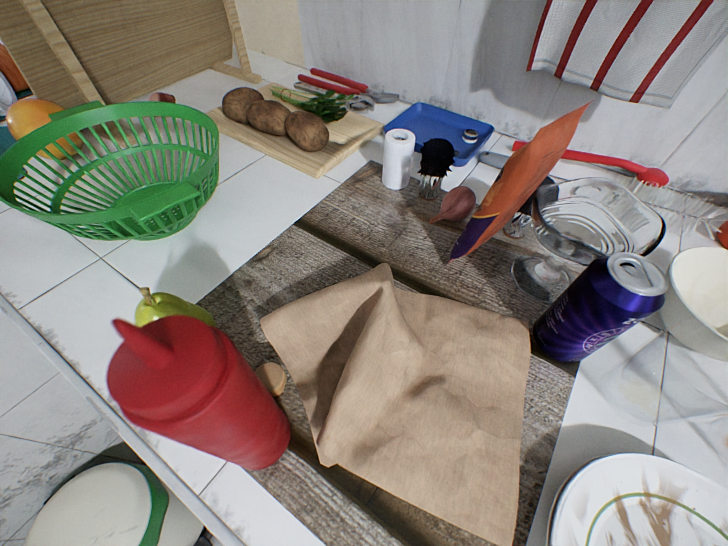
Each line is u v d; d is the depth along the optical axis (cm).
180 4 56.7
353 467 25.0
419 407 28.9
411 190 49.4
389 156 45.1
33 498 70.8
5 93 59.0
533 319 36.2
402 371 30.7
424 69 60.7
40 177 49.1
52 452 69.2
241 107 54.0
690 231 45.6
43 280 37.7
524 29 48.5
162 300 26.4
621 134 50.4
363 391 26.4
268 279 38.5
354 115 60.1
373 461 25.4
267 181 49.9
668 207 43.0
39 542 64.7
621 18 36.8
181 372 13.5
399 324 30.1
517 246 42.9
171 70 65.1
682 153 47.8
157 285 37.7
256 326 34.7
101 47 51.5
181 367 13.6
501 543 23.9
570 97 50.9
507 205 29.6
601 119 50.6
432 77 60.9
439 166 42.5
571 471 27.4
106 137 55.2
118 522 67.0
